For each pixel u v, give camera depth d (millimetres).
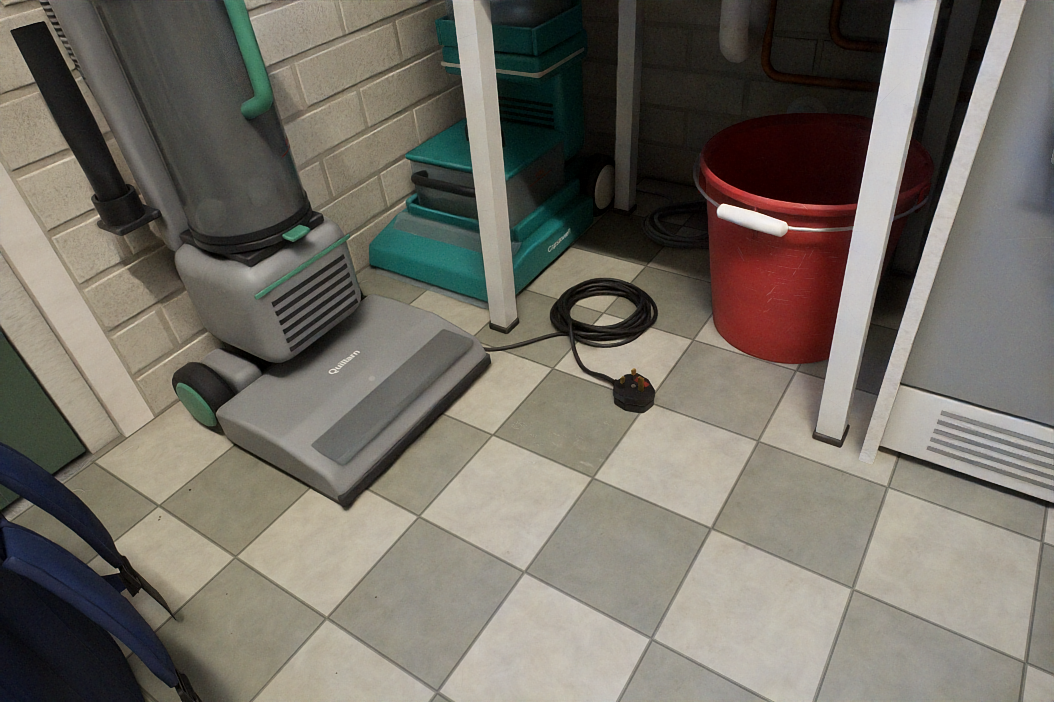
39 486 506
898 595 709
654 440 899
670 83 1324
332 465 833
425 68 1265
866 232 691
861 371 964
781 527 782
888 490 808
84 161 766
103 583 466
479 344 1004
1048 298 639
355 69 1133
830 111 1196
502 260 1016
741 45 880
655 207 1367
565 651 694
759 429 898
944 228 638
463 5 795
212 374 927
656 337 1059
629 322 1059
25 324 849
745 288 932
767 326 951
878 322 1041
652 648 689
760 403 933
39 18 757
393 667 697
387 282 1243
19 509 901
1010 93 565
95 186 785
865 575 729
